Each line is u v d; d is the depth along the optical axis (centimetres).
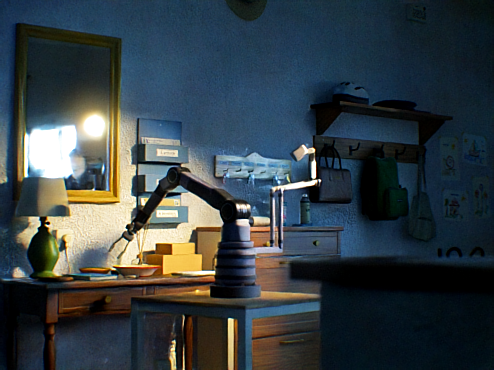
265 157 510.4
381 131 579.3
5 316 399.8
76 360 423.5
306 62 535.3
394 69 590.7
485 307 169.7
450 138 629.3
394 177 563.5
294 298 358.6
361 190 562.8
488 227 658.3
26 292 383.0
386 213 549.5
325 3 548.4
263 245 468.6
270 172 509.9
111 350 437.0
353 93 531.4
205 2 484.8
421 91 609.3
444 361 176.0
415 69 605.8
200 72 480.9
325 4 548.4
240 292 359.0
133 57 452.1
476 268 166.0
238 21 500.3
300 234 486.7
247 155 499.8
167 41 466.8
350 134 559.2
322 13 546.2
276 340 472.2
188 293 383.1
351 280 187.6
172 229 464.8
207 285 426.6
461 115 639.9
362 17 571.1
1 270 399.4
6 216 402.2
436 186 616.8
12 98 406.2
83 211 429.6
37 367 409.4
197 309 342.2
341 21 557.5
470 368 171.6
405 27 600.3
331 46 550.5
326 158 531.6
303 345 485.9
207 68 484.2
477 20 658.9
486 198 656.9
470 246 642.0
